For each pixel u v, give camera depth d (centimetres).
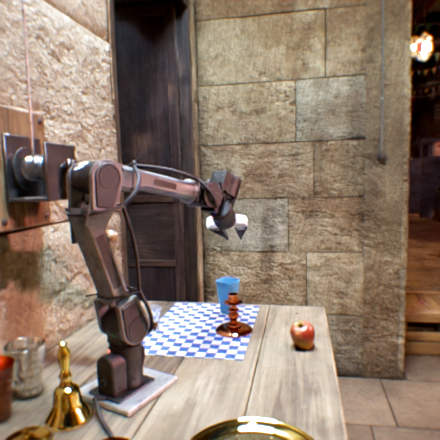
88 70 122.9
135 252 72.4
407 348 278.0
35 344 81.6
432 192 1098.6
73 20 114.9
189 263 248.2
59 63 108.0
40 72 100.3
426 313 273.0
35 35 97.9
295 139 248.3
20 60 92.7
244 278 259.4
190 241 246.5
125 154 244.5
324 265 248.8
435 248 666.0
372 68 231.1
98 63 128.5
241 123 248.7
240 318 116.6
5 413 69.2
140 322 75.7
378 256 242.0
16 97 91.6
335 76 236.5
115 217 139.0
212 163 254.8
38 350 76.6
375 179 237.5
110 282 72.3
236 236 257.4
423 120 1273.2
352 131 237.3
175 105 234.8
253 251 257.9
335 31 232.9
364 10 228.9
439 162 1087.1
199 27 247.6
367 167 237.6
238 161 251.5
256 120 246.8
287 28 237.7
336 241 246.3
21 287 92.2
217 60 247.3
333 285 249.2
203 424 67.5
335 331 252.2
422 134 1284.4
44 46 101.5
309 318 115.7
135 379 76.8
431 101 1192.5
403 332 244.4
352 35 231.5
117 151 141.5
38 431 58.7
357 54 232.1
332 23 232.6
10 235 89.5
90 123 123.5
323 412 69.9
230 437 63.5
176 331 108.2
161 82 235.8
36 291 97.5
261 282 257.6
